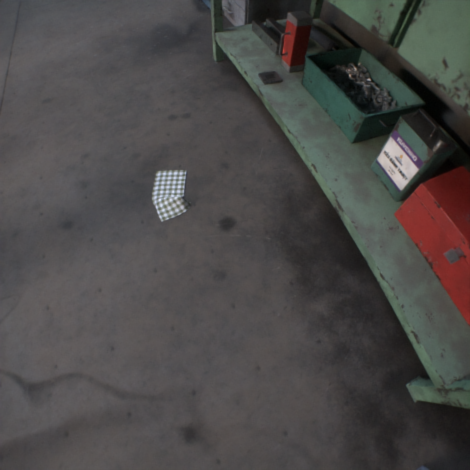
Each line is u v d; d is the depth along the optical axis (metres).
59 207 1.083
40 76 1.554
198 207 1.076
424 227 0.744
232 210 1.070
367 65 1.101
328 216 1.058
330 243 1.006
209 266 0.967
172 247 1.000
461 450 0.686
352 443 0.707
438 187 0.696
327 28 1.442
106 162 1.189
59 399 0.757
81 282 0.937
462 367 0.635
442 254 0.708
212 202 1.087
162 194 1.102
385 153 0.840
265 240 1.012
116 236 1.020
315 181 1.134
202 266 0.967
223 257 0.983
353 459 0.687
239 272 0.957
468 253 0.625
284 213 1.064
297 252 0.990
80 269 0.959
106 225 1.042
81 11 2.008
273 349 0.840
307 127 1.030
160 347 0.842
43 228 1.037
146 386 0.787
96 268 0.962
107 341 0.846
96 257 0.981
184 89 1.423
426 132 0.703
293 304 0.905
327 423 0.735
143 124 1.298
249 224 1.042
